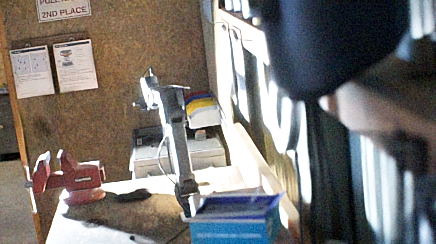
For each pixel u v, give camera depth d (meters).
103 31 3.967
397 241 0.922
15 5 3.882
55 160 4.105
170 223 2.546
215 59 3.468
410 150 0.884
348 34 0.931
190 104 3.754
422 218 0.817
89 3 3.919
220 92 3.450
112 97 4.057
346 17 0.924
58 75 3.951
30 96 3.969
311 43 0.941
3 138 7.374
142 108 2.937
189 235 2.413
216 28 3.196
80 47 3.929
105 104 4.062
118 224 2.596
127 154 4.142
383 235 1.562
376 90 1.015
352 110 1.132
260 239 1.533
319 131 1.374
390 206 1.457
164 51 4.029
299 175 1.507
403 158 0.890
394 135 0.901
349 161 1.760
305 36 0.942
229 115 3.164
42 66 3.939
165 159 3.345
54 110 4.039
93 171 2.880
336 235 1.782
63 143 4.088
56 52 3.921
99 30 3.964
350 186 1.777
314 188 1.501
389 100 0.947
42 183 2.875
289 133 1.335
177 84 4.080
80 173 2.877
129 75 4.039
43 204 4.158
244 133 2.921
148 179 3.103
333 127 1.716
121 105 4.073
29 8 3.894
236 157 3.115
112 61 4.011
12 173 6.964
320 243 1.782
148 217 2.633
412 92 0.974
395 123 0.928
